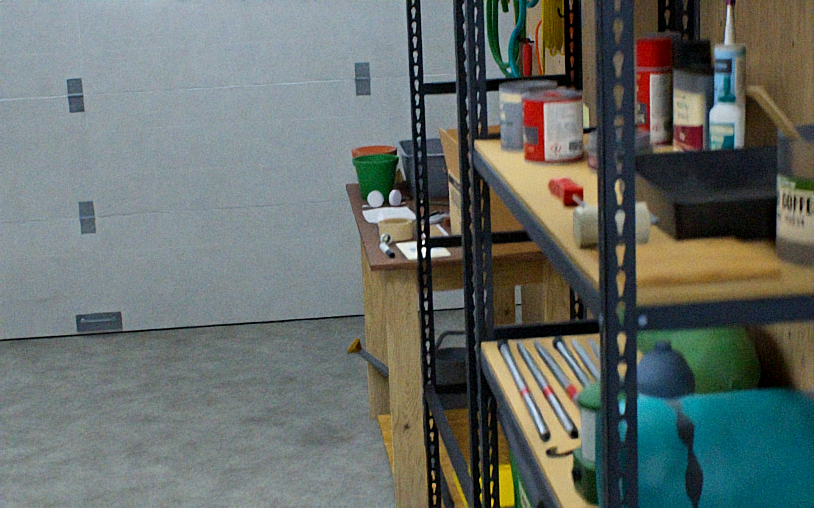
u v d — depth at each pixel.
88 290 6.710
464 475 3.569
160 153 6.599
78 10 6.429
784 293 1.882
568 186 2.394
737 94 2.535
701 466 1.994
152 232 6.677
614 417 1.893
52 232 6.639
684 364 2.363
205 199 6.663
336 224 6.738
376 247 4.414
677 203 2.079
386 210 4.877
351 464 5.105
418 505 4.426
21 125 6.521
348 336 6.554
